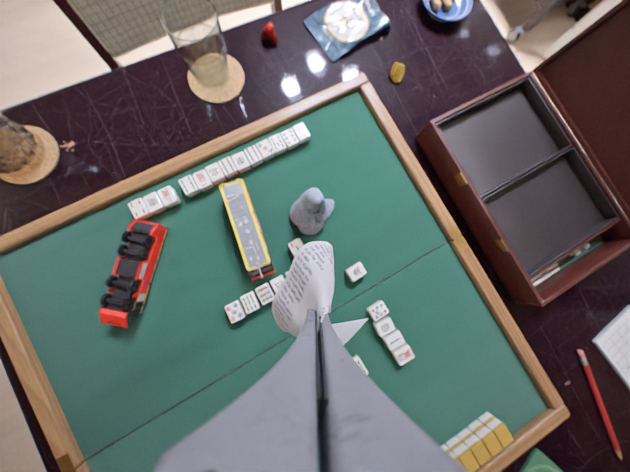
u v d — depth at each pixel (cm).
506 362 39.3
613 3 93.5
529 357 38.7
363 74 42.3
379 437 6.6
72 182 37.7
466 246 40.0
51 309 34.3
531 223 40.9
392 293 39.0
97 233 36.1
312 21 44.4
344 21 43.9
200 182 36.8
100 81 40.1
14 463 80.5
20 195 36.8
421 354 38.2
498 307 39.3
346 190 40.5
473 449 34.0
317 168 40.5
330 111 42.0
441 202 40.6
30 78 96.6
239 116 41.5
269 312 36.9
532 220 41.0
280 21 44.5
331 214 39.7
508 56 48.2
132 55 101.5
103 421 33.1
